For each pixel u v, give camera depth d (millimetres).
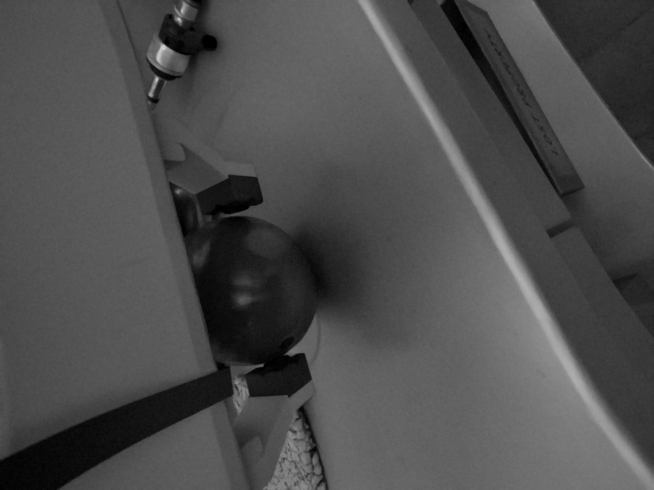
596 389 88
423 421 127
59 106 76
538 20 628
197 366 86
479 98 211
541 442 98
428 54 121
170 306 84
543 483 100
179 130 110
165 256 86
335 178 139
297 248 140
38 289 64
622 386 95
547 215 191
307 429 182
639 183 568
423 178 110
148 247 83
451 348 113
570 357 90
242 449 99
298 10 138
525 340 96
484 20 646
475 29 593
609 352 100
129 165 85
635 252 584
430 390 122
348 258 141
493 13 676
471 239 102
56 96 76
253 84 168
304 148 149
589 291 179
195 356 86
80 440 57
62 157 73
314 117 141
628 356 169
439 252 111
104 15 90
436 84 114
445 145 104
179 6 184
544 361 93
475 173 102
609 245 606
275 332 122
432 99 107
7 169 66
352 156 130
